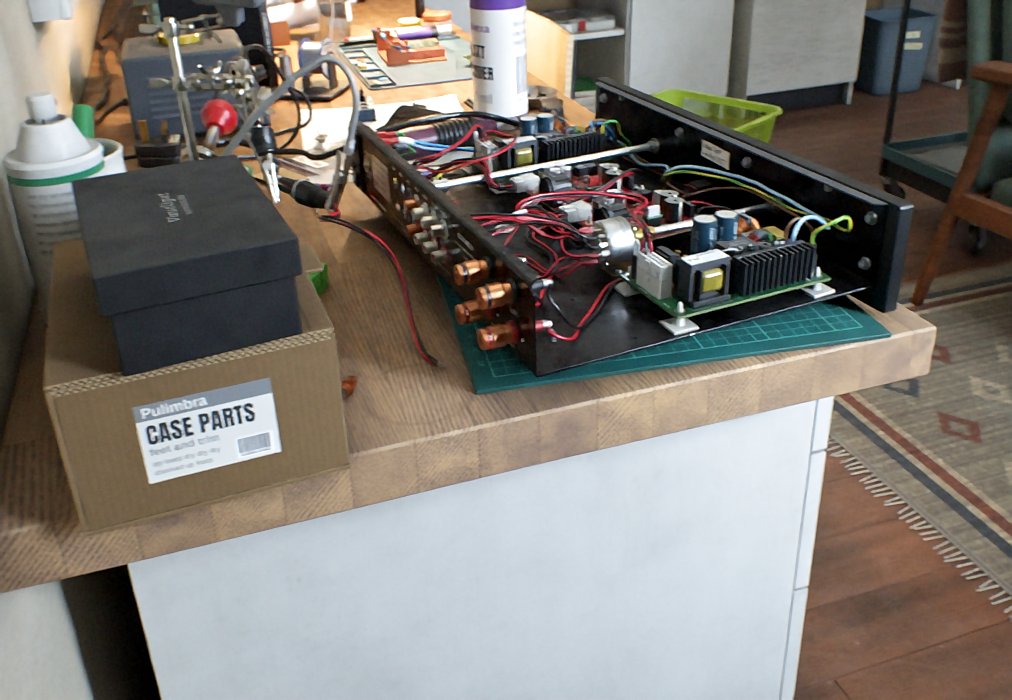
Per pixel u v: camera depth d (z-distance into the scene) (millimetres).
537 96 1247
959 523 1656
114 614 919
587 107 3682
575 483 754
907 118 3789
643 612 839
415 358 670
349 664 752
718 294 651
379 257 828
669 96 3517
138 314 468
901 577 1553
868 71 4092
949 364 2122
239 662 716
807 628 1463
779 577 879
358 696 769
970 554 1588
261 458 533
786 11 3706
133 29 1805
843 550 1613
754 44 3718
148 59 1097
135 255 471
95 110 1270
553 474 743
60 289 571
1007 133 2182
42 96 643
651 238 728
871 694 1352
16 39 912
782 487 833
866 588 1534
